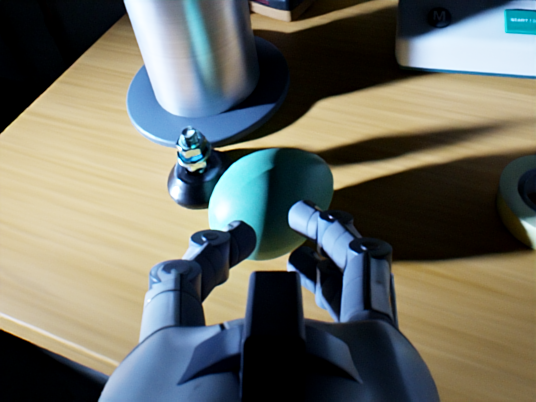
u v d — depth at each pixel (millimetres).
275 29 508
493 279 300
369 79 441
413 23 423
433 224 330
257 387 120
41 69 1406
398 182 357
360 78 443
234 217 290
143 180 377
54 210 363
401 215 337
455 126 392
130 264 326
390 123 400
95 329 297
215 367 130
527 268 303
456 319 285
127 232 344
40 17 1277
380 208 343
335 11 523
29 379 954
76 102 449
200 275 212
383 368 139
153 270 212
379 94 426
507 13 412
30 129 428
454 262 310
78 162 396
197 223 345
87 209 361
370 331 150
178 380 131
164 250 332
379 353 143
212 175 355
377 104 417
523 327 279
